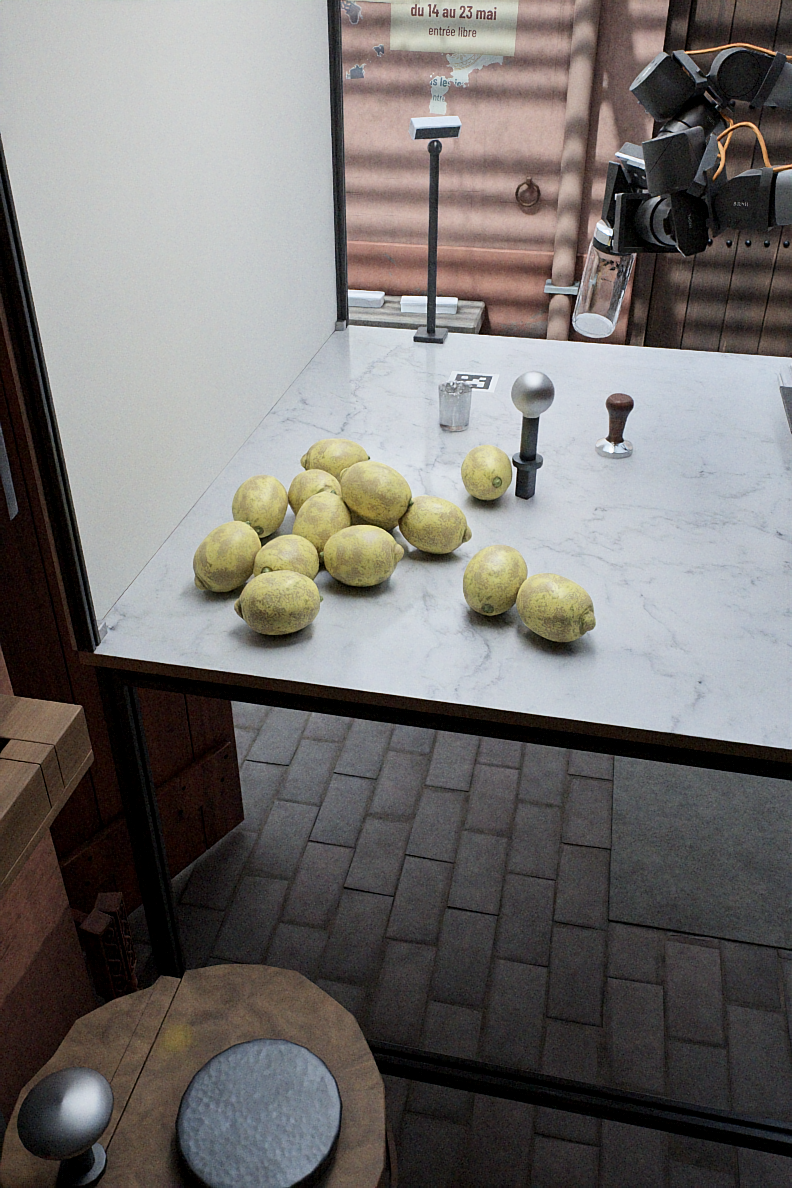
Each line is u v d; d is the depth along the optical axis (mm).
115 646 1147
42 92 945
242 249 1494
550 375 1848
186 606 1215
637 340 3806
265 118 1524
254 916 1951
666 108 1377
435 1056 1477
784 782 2261
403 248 3744
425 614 1202
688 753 1058
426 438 1618
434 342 1987
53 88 962
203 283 1367
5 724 933
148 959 1871
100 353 1112
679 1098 1651
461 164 3557
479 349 1961
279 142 1597
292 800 2214
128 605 1216
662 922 1941
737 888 2010
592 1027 1760
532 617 1129
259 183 1531
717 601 1227
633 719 1043
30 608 1487
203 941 1902
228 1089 1004
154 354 1245
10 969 1097
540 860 2070
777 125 3376
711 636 1167
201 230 1340
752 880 2028
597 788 2247
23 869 1101
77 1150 884
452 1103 1641
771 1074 1684
